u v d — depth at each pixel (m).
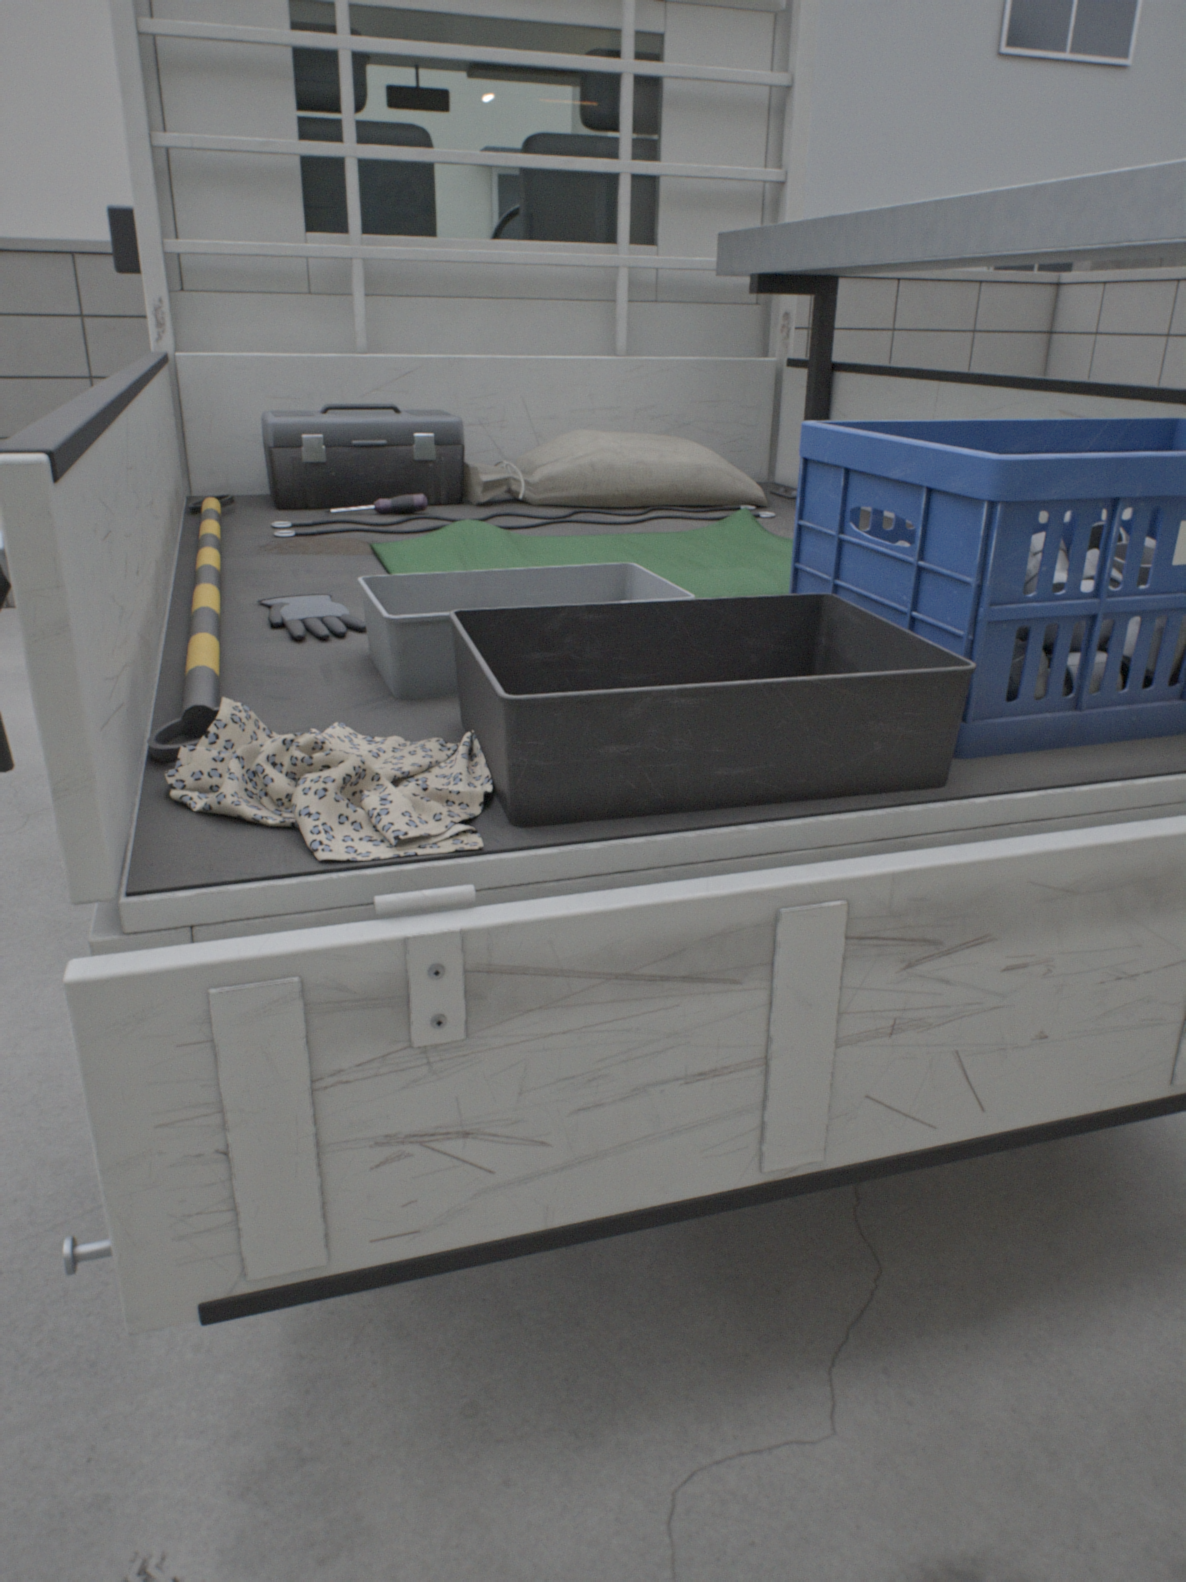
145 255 2.299
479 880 0.856
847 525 1.199
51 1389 1.164
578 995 0.834
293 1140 0.799
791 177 2.619
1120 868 0.952
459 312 2.577
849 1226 1.393
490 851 0.857
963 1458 1.111
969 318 4.888
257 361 2.425
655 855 0.894
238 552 1.902
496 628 1.107
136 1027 0.740
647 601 1.139
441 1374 1.189
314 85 2.384
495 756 0.927
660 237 2.646
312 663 1.305
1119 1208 1.430
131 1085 0.753
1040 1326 1.259
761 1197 0.953
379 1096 0.813
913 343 4.855
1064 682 1.099
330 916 0.831
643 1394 1.171
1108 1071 1.033
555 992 0.827
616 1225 0.916
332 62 2.379
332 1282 0.852
